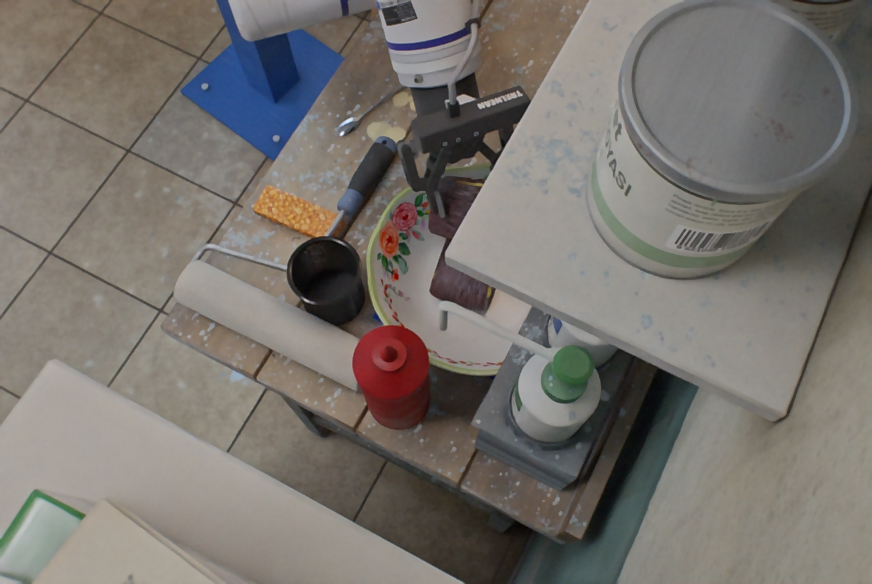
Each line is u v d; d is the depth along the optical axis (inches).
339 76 46.17
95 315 77.10
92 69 87.09
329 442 73.07
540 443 32.53
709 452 23.36
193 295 39.01
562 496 37.93
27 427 11.38
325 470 72.17
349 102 45.56
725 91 15.47
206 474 11.18
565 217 19.64
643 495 29.89
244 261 42.00
